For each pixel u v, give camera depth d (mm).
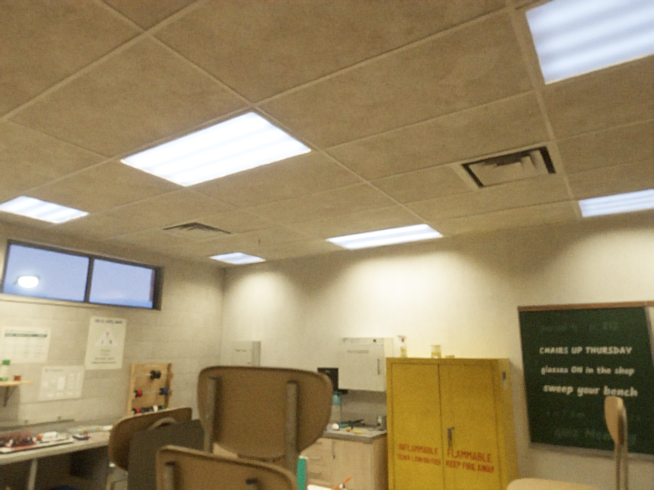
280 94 2131
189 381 5847
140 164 2951
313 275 5739
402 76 1995
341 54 1851
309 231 4589
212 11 1619
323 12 1622
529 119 2360
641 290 3837
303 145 2646
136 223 4333
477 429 3895
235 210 3898
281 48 1816
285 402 826
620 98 2160
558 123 2399
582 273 4102
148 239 4956
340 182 3252
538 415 4058
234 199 3629
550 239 4305
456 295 4691
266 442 828
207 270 6337
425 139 2588
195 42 1783
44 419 4318
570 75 1979
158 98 2180
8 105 2249
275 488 703
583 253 4130
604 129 2450
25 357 4271
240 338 6202
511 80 2021
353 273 5423
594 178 3156
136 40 1765
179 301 5865
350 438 4352
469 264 4681
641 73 1967
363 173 3087
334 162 2908
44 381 4385
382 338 4787
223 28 1705
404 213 3976
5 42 1787
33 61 1905
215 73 1982
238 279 6444
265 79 2024
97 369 4844
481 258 4626
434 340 4724
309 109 2272
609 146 2664
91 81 2044
